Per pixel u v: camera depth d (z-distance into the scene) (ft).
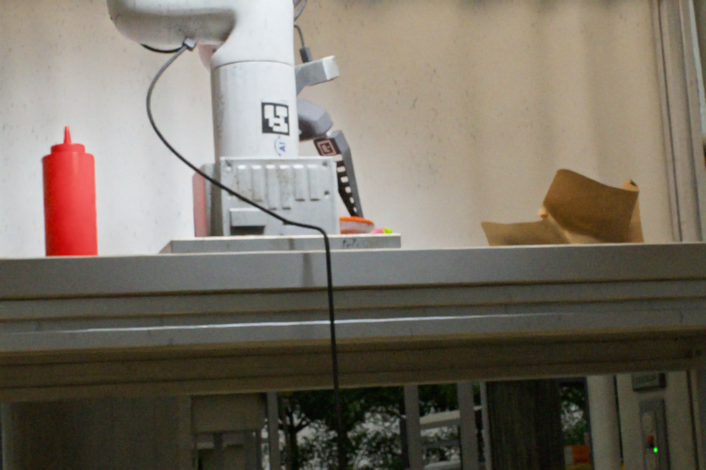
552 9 7.703
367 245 4.701
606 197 5.070
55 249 5.493
